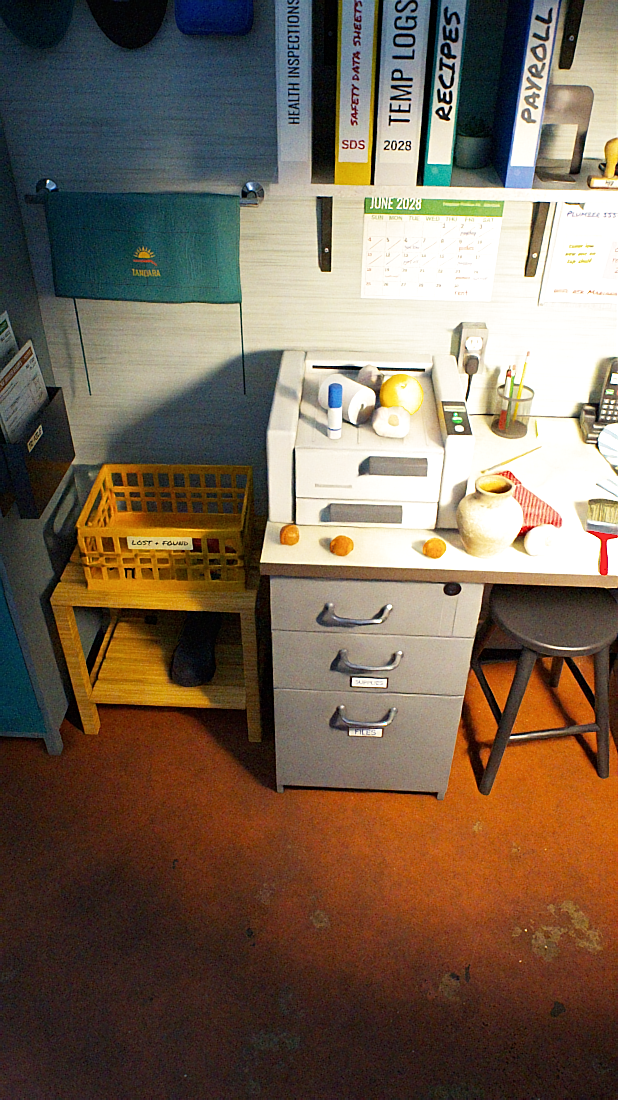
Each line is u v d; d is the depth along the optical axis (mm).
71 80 1456
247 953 1561
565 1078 1385
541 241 1573
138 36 1386
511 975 1529
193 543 1785
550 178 1346
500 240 1594
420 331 1719
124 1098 1355
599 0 1341
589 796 1864
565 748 1979
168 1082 1376
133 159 1535
